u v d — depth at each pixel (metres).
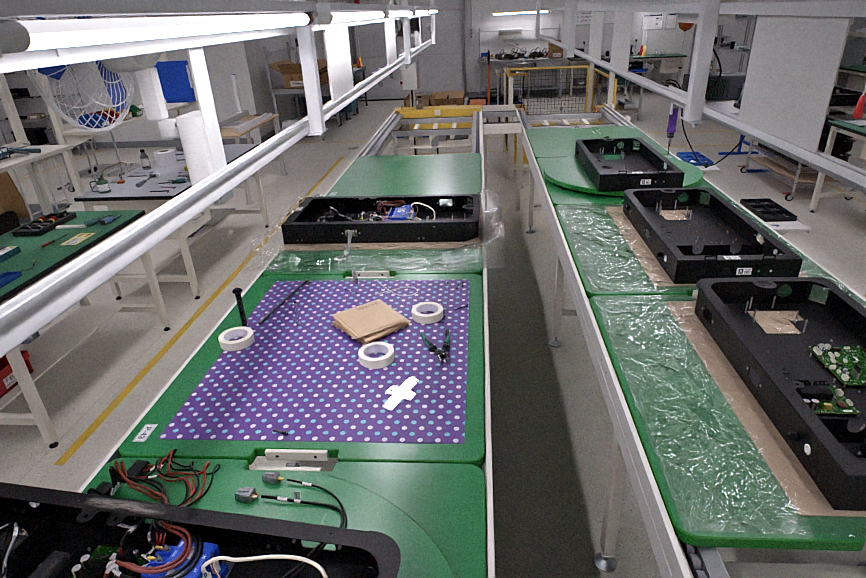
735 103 1.766
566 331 3.451
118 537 1.165
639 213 2.642
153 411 1.610
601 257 2.447
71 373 3.271
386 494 1.295
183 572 1.011
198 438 1.496
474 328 1.950
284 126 9.133
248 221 5.597
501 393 2.925
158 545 1.118
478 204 2.849
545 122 5.853
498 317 3.644
